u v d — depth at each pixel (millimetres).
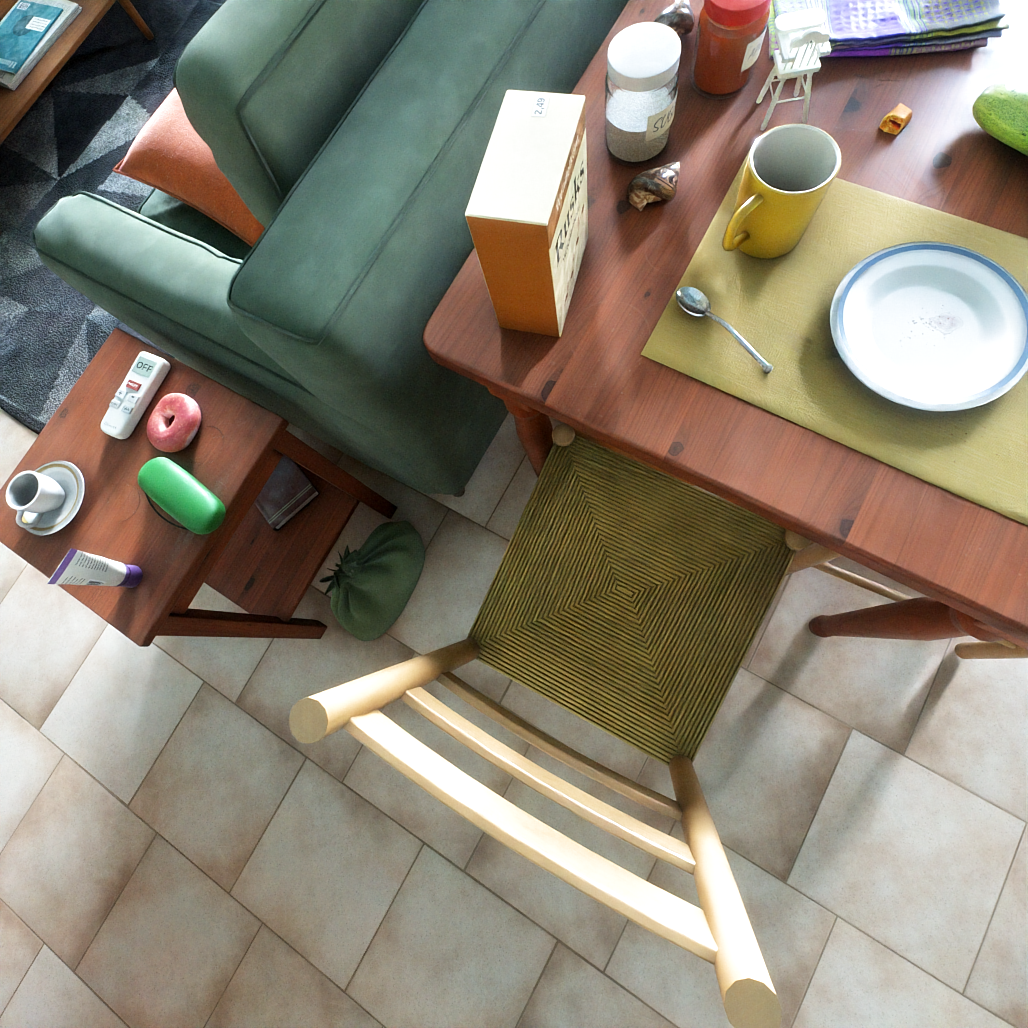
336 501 1207
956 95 595
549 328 582
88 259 950
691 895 1091
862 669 1142
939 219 561
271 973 1170
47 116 1933
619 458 865
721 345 563
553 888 1131
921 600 770
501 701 1236
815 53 567
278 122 655
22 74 1768
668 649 782
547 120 456
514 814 437
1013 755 1067
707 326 571
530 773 517
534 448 951
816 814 1093
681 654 777
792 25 553
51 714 1389
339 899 1186
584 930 1104
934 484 502
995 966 994
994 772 1065
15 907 1286
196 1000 1180
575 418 573
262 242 645
